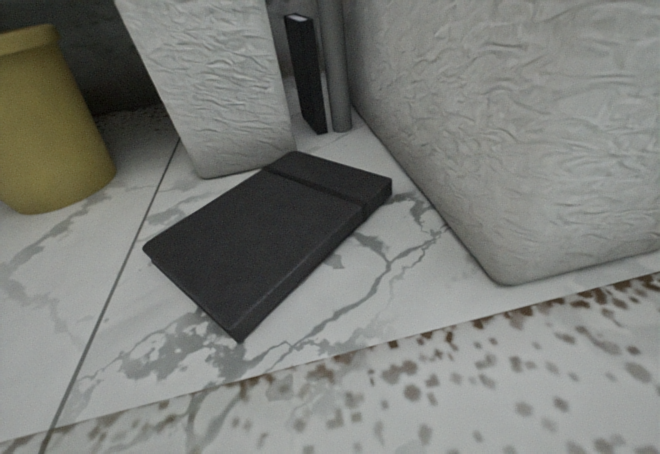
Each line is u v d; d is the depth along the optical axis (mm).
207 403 192
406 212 305
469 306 218
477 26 176
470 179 219
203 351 219
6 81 312
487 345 195
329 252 269
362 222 297
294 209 296
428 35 230
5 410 206
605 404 164
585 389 170
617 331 191
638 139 147
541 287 222
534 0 136
